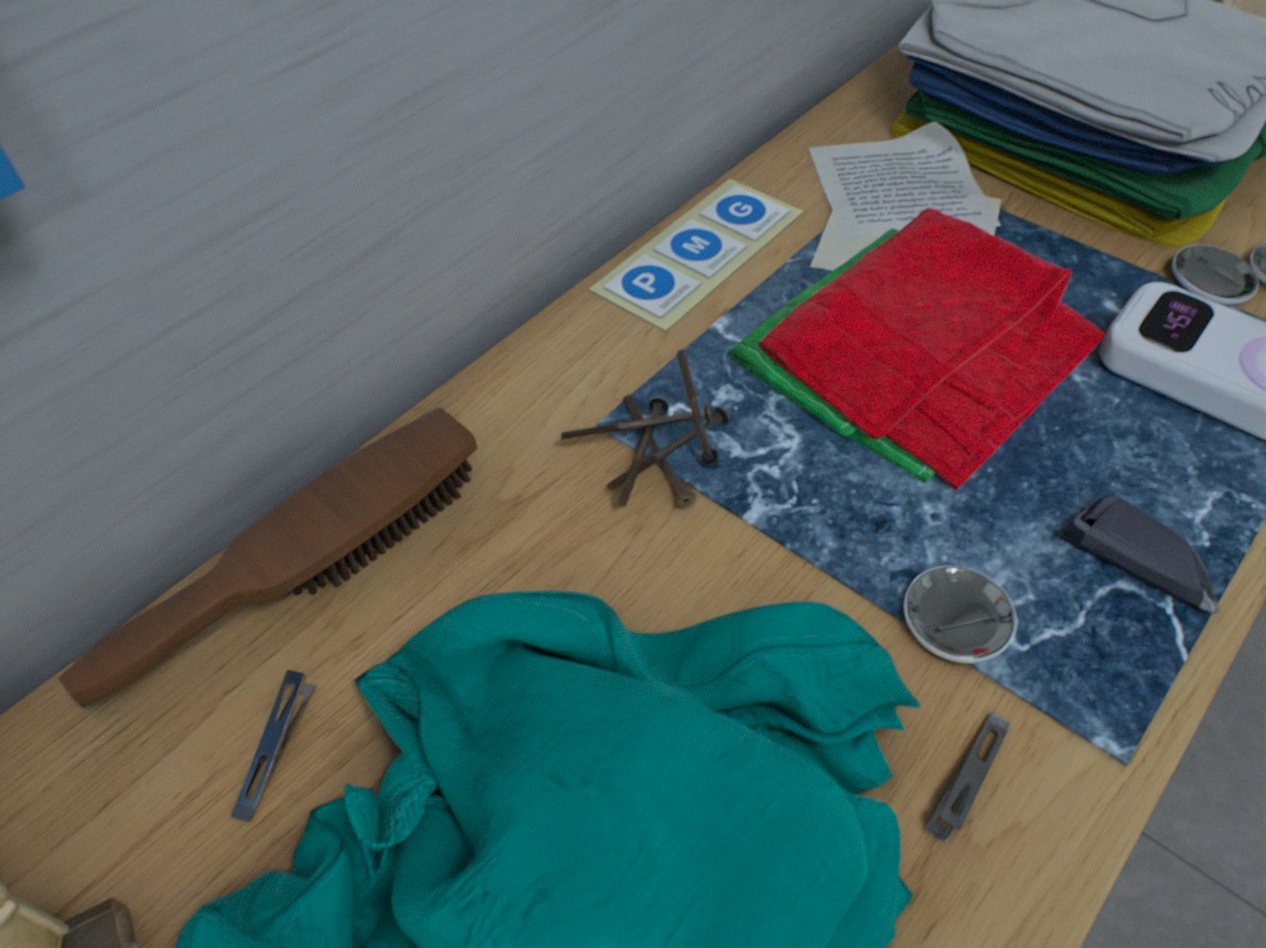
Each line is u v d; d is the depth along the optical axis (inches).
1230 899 49.40
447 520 22.51
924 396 23.19
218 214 18.49
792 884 13.82
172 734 19.34
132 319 18.21
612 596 21.10
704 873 14.18
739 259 28.11
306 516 20.91
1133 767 18.43
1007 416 23.26
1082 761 18.53
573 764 15.24
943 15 29.46
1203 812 52.19
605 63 24.81
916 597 20.52
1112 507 21.40
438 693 18.19
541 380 25.29
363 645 20.49
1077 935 16.61
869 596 20.83
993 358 23.92
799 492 22.64
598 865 13.97
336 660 20.29
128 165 16.69
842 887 13.88
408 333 24.22
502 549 21.96
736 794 14.58
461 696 17.92
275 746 18.78
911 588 20.57
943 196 29.59
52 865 17.78
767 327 25.21
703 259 28.04
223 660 20.35
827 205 29.70
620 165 27.47
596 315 26.82
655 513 22.49
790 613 18.44
